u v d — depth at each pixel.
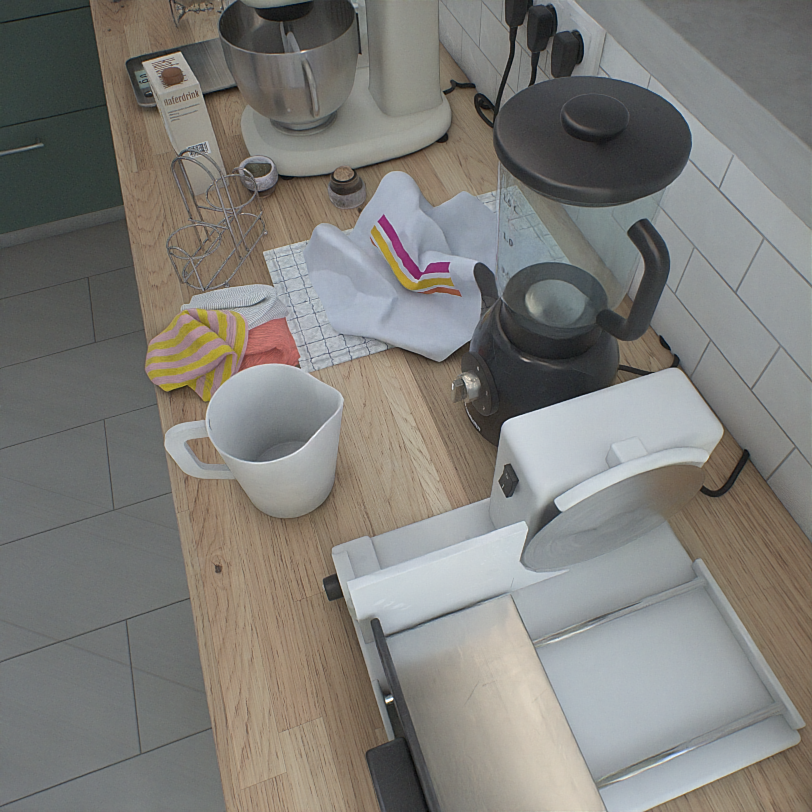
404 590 0.538
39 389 1.991
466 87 1.195
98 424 1.915
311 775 0.595
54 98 1.960
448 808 0.535
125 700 1.495
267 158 1.023
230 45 0.935
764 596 0.672
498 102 0.997
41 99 1.951
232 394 0.685
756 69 0.205
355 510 0.739
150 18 1.373
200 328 0.811
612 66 0.786
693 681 0.611
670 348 0.843
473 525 0.703
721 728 0.576
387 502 0.743
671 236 0.774
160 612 1.604
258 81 0.955
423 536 0.698
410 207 0.888
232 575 0.701
